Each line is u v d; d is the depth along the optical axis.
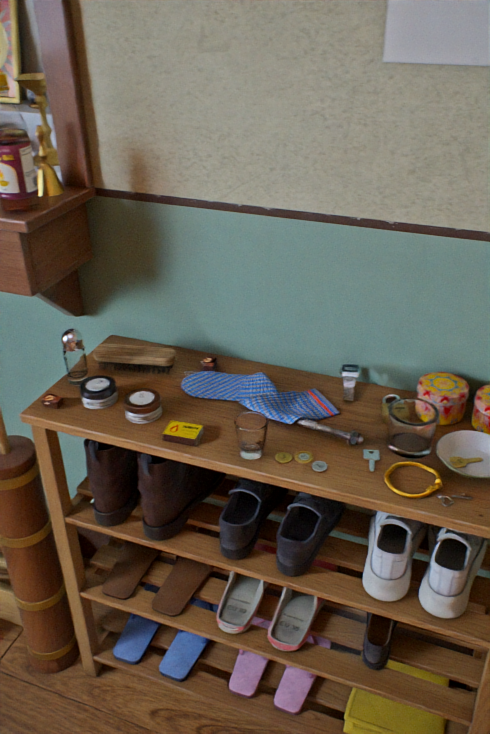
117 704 1.464
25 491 1.278
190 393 1.191
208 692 1.407
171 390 1.207
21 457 1.259
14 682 1.512
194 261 1.230
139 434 1.101
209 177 1.138
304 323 1.210
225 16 1.003
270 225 1.140
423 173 1.010
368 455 1.044
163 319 1.321
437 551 1.091
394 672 1.217
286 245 1.148
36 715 1.447
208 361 1.253
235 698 1.395
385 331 1.159
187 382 1.216
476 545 1.113
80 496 1.337
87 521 1.262
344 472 1.015
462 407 1.101
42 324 1.446
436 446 1.024
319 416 1.128
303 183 1.084
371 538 1.193
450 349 1.132
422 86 0.953
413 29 0.918
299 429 1.106
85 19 1.083
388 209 1.055
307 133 1.043
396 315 1.137
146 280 1.290
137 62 1.086
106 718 1.438
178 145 1.130
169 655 1.465
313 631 1.291
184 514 1.237
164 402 1.176
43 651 1.497
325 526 1.195
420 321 1.127
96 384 1.170
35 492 1.300
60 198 1.163
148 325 1.342
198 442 1.081
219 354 1.313
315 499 1.183
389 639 1.221
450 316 1.103
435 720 1.341
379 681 1.203
